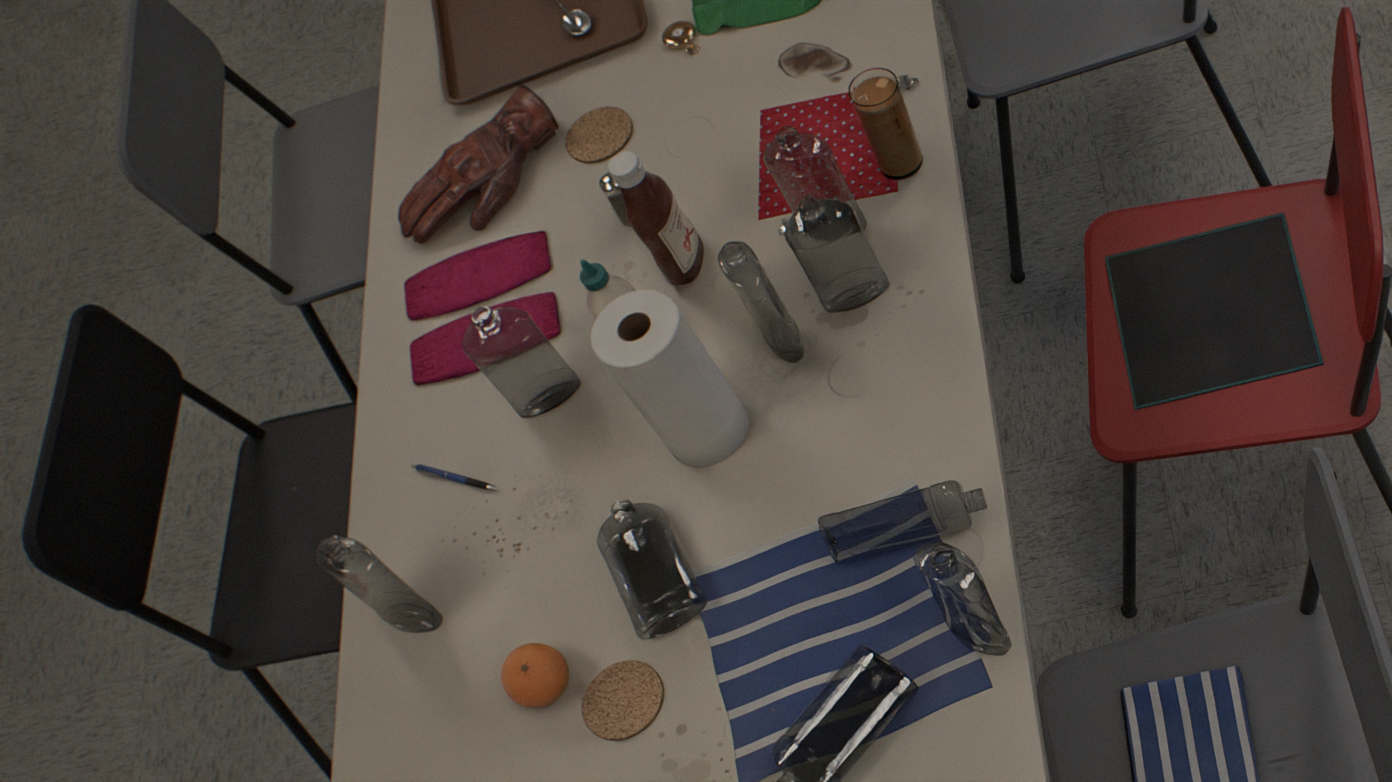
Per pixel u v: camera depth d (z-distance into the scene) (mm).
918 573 2154
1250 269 2630
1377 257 2177
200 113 2931
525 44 2733
